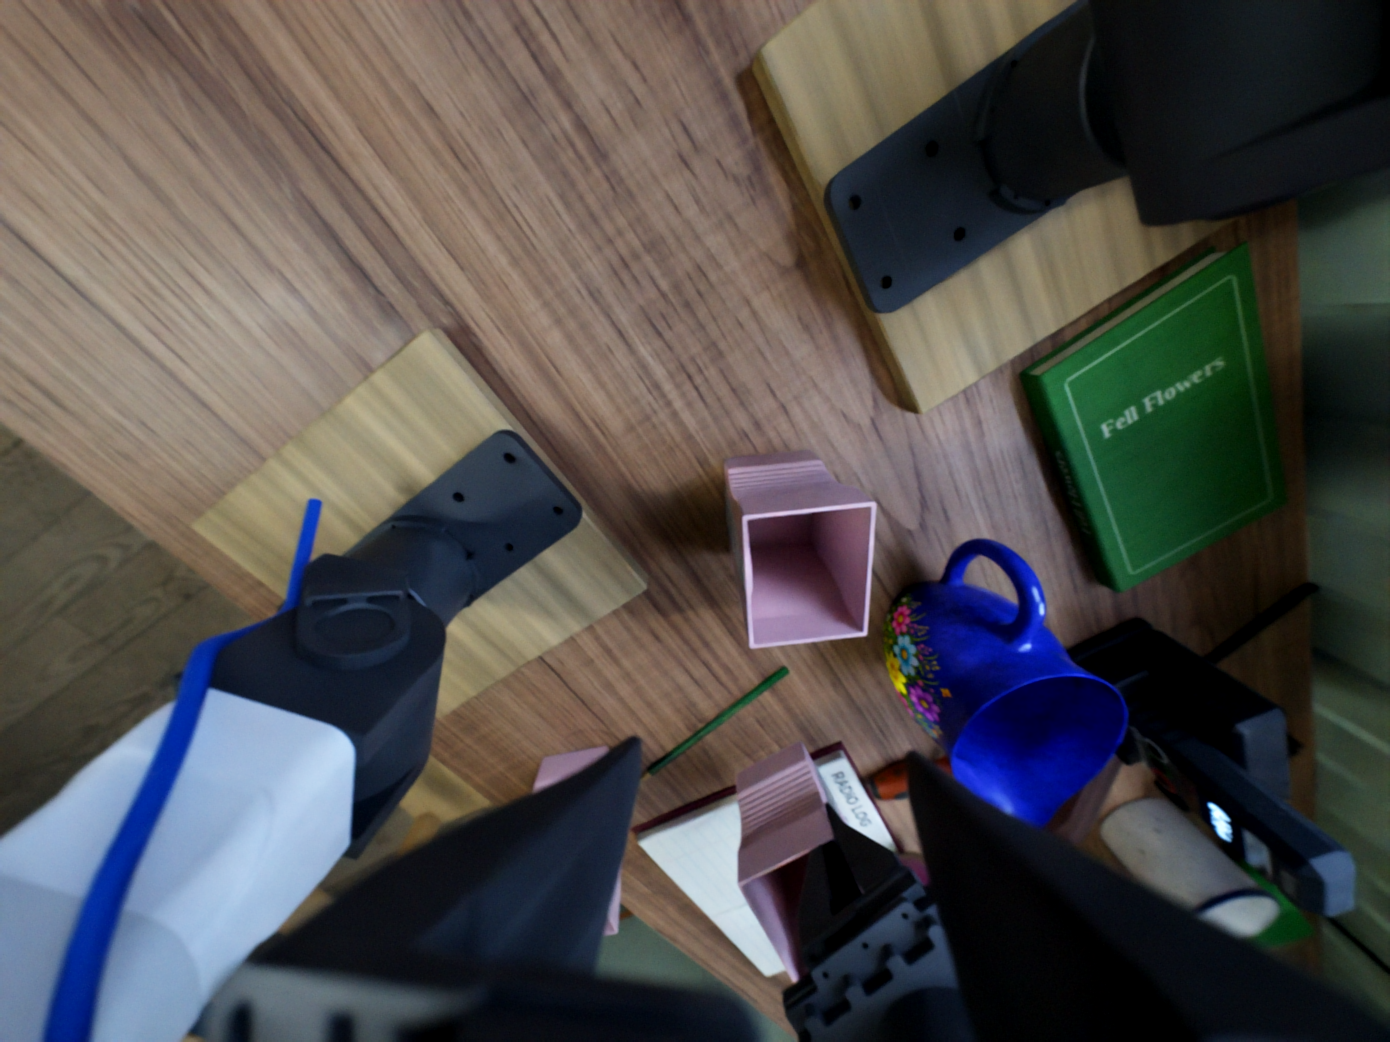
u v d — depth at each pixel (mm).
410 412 254
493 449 255
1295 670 407
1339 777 477
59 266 232
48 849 108
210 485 281
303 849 140
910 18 201
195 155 218
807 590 262
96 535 1038
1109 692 241
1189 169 128
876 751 414
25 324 241
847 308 264
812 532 304
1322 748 477
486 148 224
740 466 274
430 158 224
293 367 257
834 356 274
